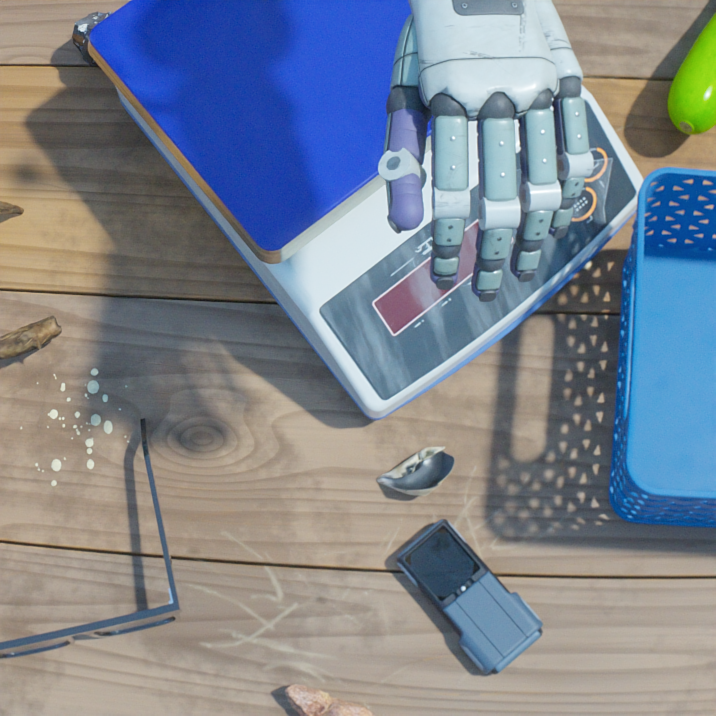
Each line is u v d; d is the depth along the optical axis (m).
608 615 0.794
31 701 0.844
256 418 0.895
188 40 0.894
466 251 0.847
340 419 0.884
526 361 0.874
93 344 0.939
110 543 0.879
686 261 0.872
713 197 0.806
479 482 0.848
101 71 1.026
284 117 0.858
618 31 0.958
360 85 0.857
